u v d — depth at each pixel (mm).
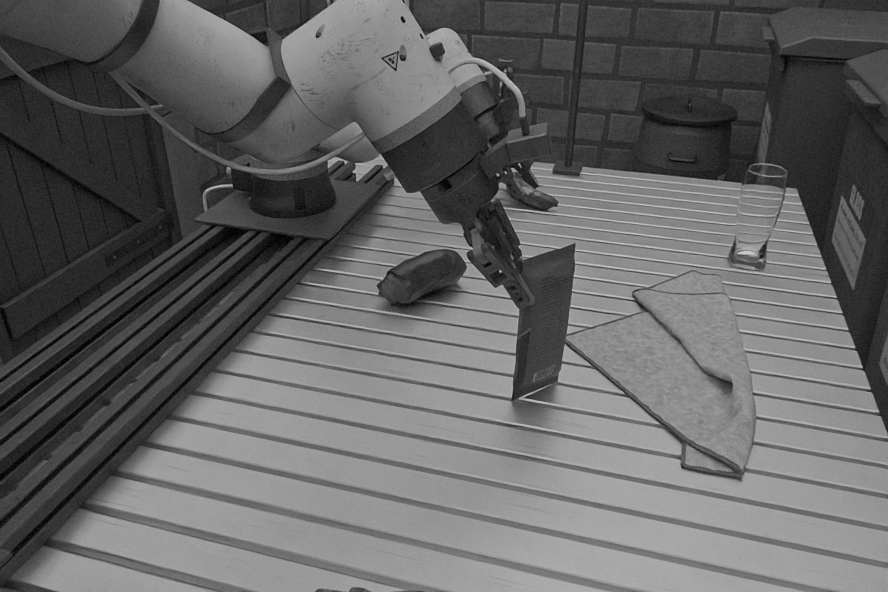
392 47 680
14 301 2134
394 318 1064
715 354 958
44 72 2147
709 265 1226
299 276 1153
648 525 725
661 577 671
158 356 972
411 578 667
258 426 850
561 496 763
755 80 3215
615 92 3401
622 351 989
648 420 868
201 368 921
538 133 725
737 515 739
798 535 717
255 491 759
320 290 1134
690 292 1121
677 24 3195
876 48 2043
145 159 2635
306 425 852
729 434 812
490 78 3528
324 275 1177
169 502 744
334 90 700
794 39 2129
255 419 861
